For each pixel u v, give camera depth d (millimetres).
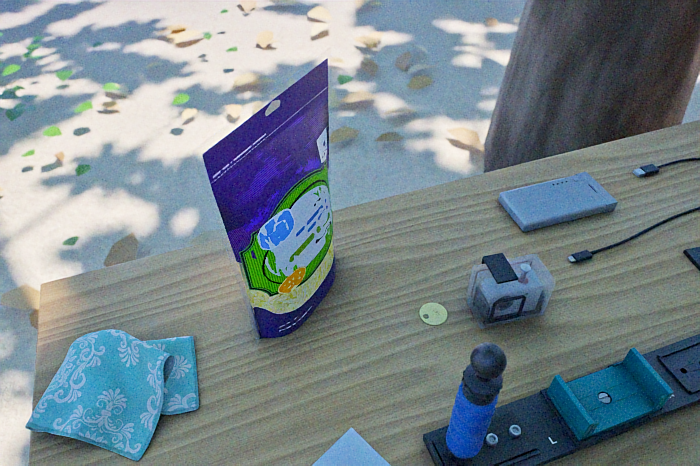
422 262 673
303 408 535
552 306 621
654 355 557
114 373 542
